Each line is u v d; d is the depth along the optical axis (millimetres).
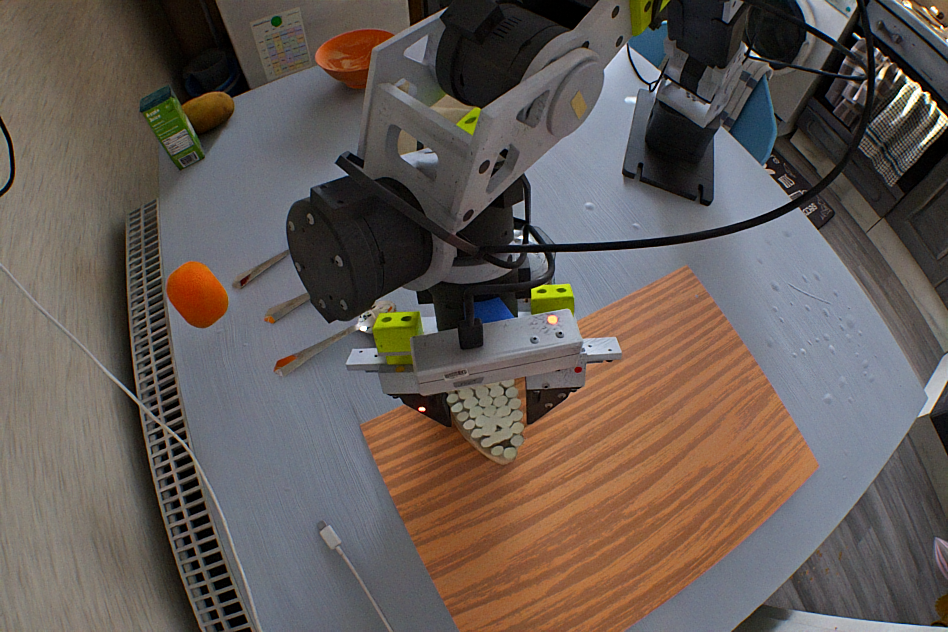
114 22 673
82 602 221
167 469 401
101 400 387
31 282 317
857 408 392
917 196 1153
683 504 353
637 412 391
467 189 176
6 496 197
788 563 322
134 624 265
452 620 311
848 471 360
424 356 221
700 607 311
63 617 192
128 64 741
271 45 1039
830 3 1095
